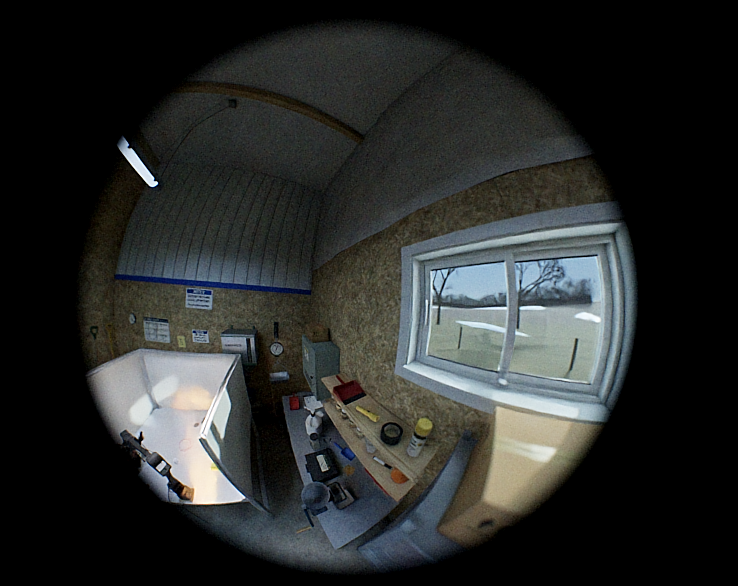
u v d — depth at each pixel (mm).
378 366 777
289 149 1264
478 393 284
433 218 520
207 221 1207
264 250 1841
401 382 612
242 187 1469
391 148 727
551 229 127
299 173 1820
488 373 334
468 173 328
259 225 1761
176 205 784
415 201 594
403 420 540
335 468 508
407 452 327
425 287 652
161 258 766
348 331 1122
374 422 539
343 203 1357
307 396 1476
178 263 977
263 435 1138
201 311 1241
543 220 140
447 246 467
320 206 2396
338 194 1602
